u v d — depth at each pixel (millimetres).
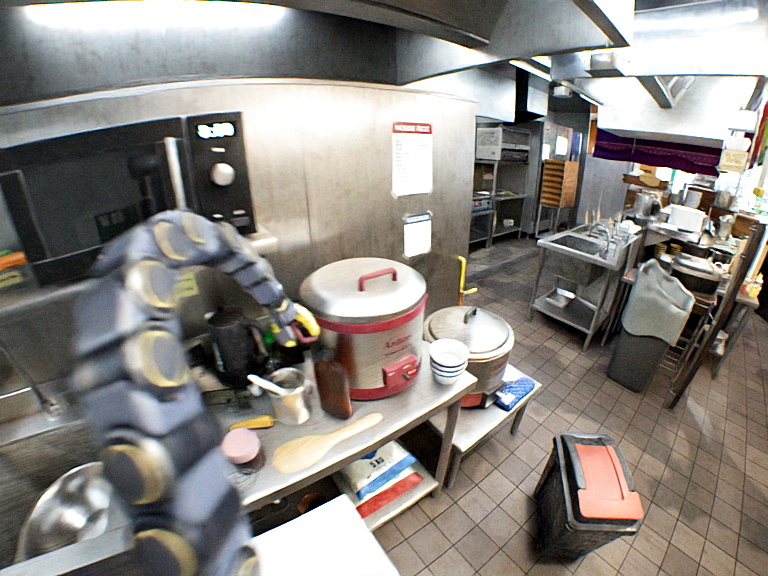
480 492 1228
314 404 783
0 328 525
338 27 1371
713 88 1467
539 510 1074
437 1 867
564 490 819
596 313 1988
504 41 1046
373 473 1045
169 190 462
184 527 120
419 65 1501
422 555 977
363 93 950
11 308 332
